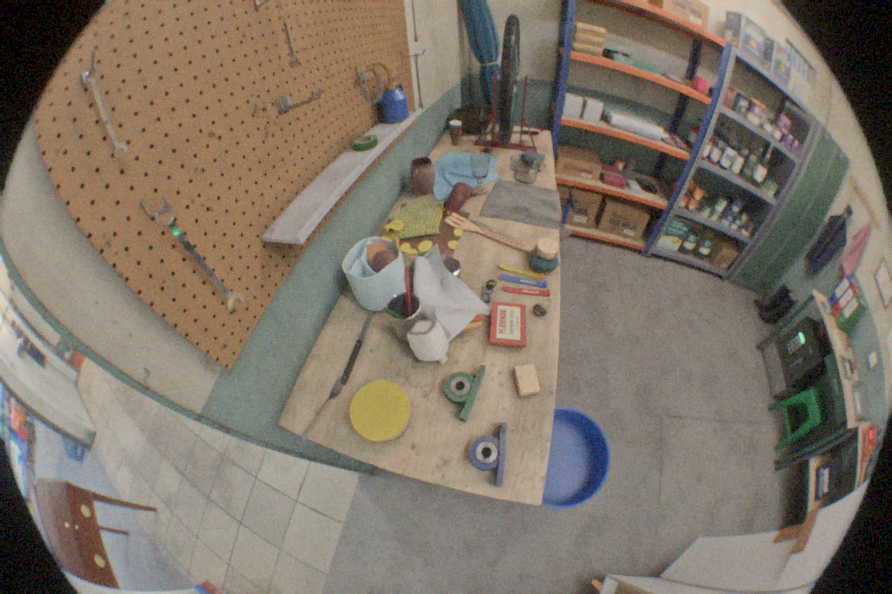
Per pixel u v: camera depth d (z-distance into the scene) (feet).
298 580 3.003
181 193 0.826
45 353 3.215
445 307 2.273
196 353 1.127
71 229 0.380
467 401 1.786
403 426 1.576
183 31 0.440
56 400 2.693
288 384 1.955
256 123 1.093
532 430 1.749
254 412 1.603
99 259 0.543
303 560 3.226
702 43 2.558
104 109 0.312
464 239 2.822
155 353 0.877
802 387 3.188
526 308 2.305
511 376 1.980
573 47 3.420
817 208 2.557
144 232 0.698
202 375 1.173
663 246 6.206
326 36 1.253
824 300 2.441
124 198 0.563
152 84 0.466
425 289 2.341
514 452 1.678
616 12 3.042
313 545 3.395
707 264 5.908
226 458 4.159
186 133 0.739
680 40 2.835
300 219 1.431
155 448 4.076
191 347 1.092
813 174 2.131
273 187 1.372
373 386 1.726
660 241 6.123
